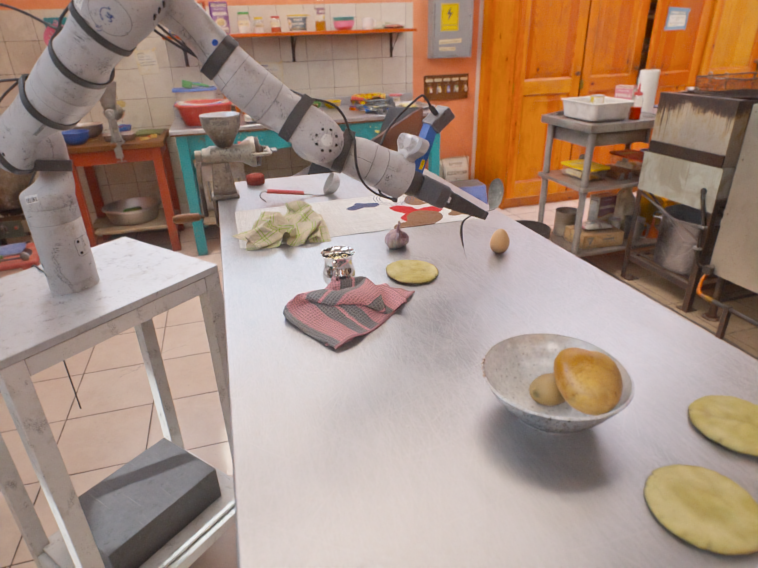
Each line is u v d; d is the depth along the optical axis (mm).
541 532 503
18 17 3342
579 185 2870
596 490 547
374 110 3592
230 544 1521
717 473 550
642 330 833
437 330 854
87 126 3466
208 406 2104
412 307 929
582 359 598
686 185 2542
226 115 1587
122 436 1958
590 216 3277
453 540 498
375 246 1207
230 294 1002
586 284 990
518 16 3690
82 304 976
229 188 1617
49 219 956
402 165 863
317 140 778
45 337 869
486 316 891
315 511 534
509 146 4075
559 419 559
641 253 3007
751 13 4183
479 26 4186
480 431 634
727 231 2400
